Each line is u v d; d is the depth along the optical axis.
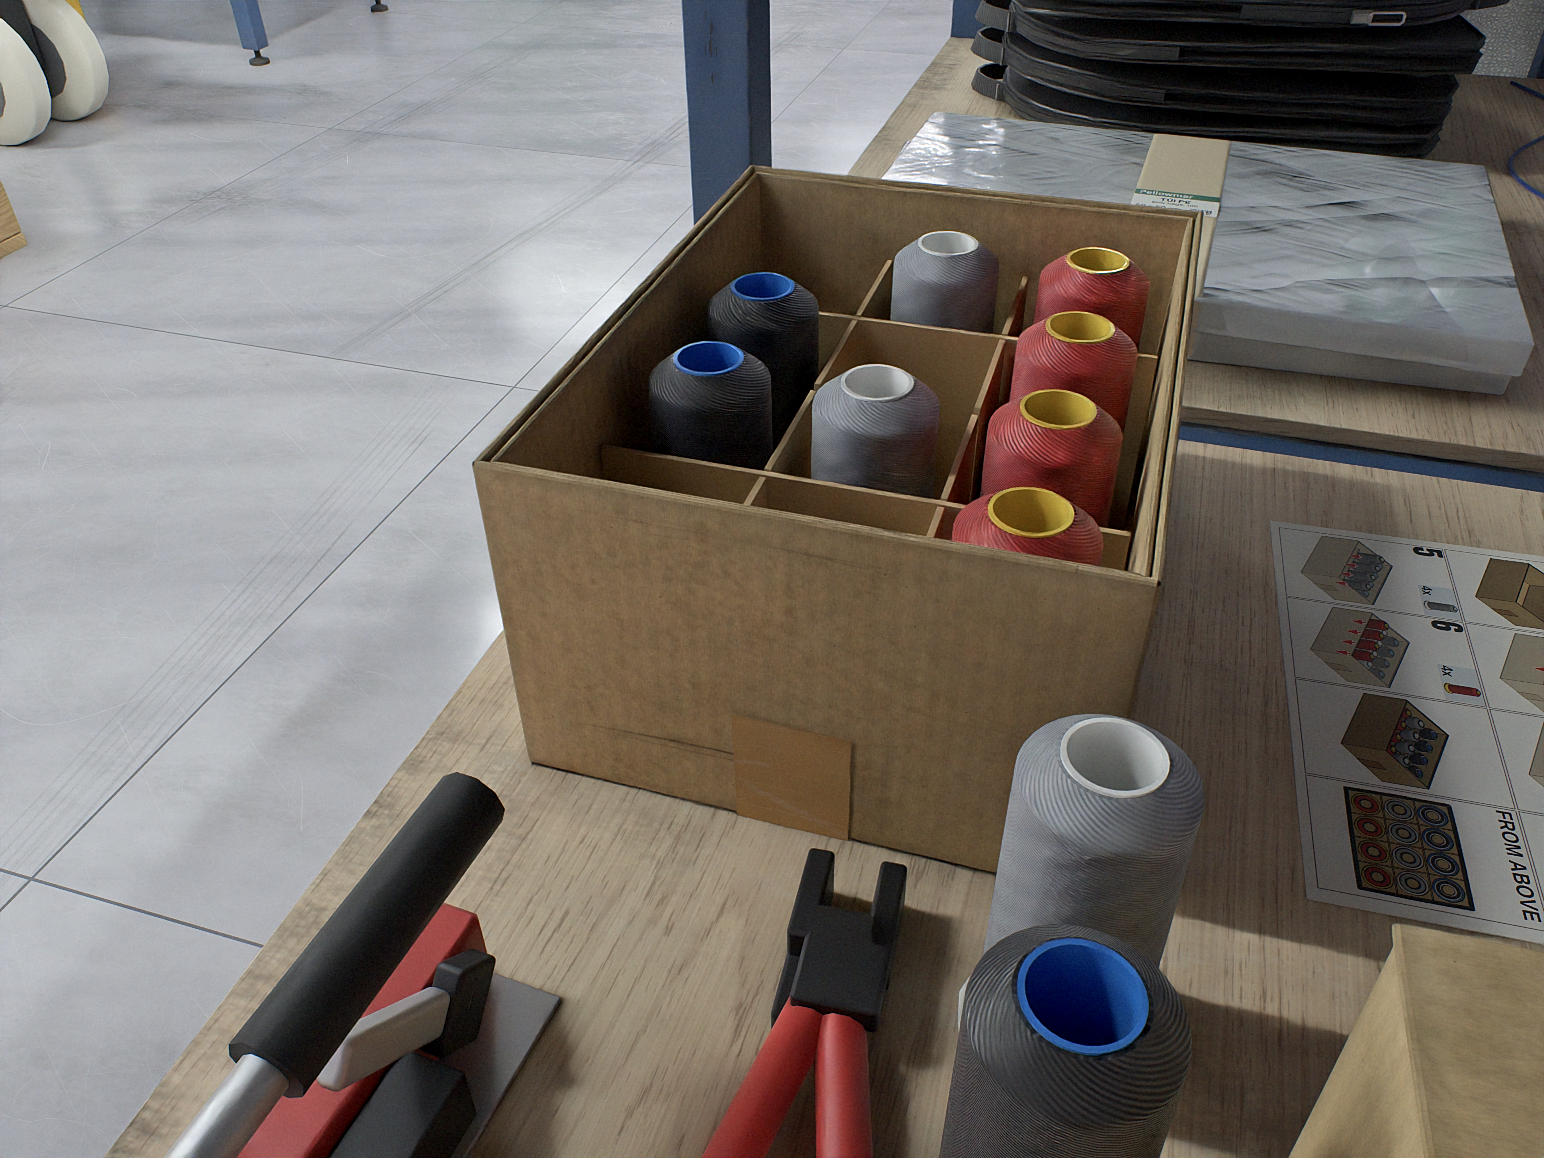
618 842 0.502
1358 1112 0.312
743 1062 0.425
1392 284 0.802
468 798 0.366
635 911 0.475
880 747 0.463
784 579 0.428
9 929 0.685
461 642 0.873
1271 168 0.971
